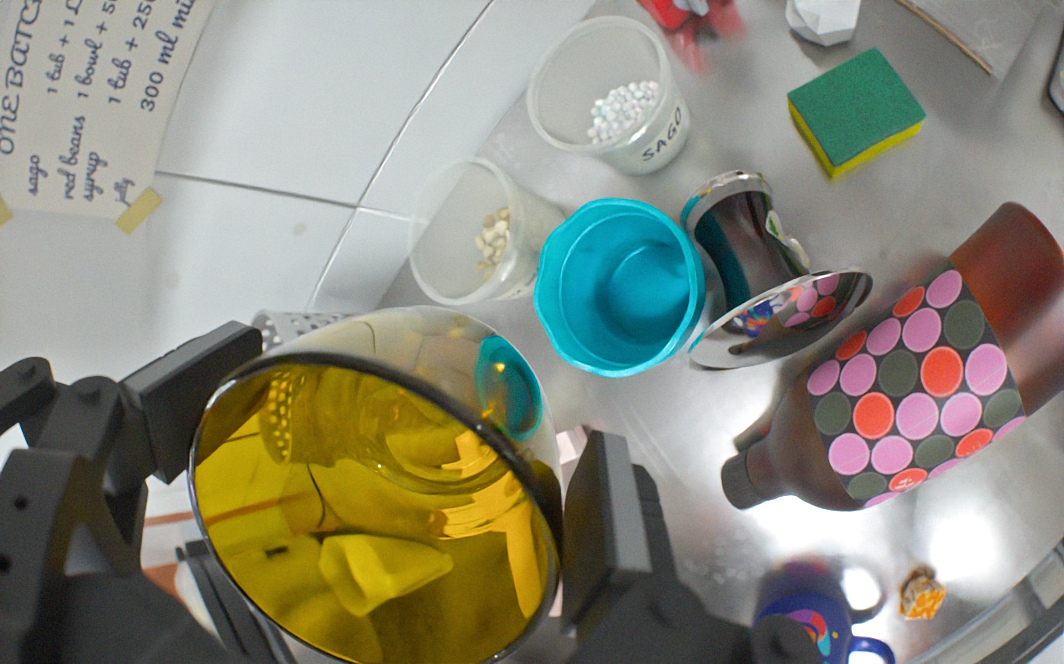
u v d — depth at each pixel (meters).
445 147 0.378
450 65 0.310
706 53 0.259
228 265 0.326
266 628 0.313
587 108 0.303
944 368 0.105
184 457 0.064
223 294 0.344
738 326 0.170
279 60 0.226
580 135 0.327
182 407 0.062
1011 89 0.110
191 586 0.325
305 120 0.275
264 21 0.197
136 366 0.323
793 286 0.147
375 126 0.317
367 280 0.458
